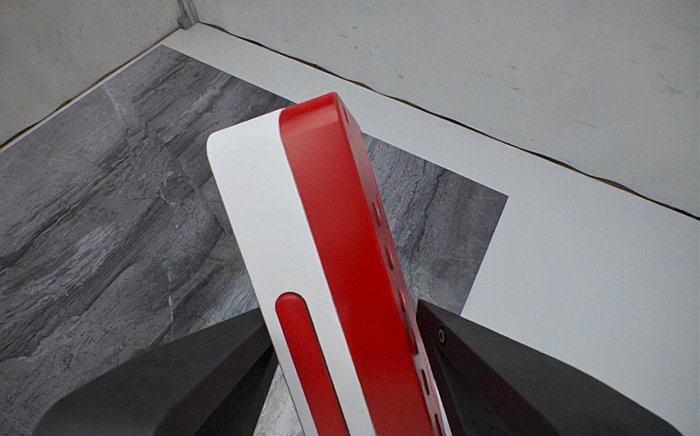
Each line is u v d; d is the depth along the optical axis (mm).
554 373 66
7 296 382
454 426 88
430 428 89
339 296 86
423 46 465
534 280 397
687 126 373
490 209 445
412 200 452
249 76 588
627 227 435
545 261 410
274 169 82
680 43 321
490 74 443
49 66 510
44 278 393
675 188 429
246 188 84
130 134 512
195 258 407
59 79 530
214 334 82
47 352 351
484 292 389
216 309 375
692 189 420
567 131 450
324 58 581
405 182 468
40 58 496
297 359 89
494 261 410
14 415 322
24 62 484
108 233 424
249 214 85
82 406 51
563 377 64
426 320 112
